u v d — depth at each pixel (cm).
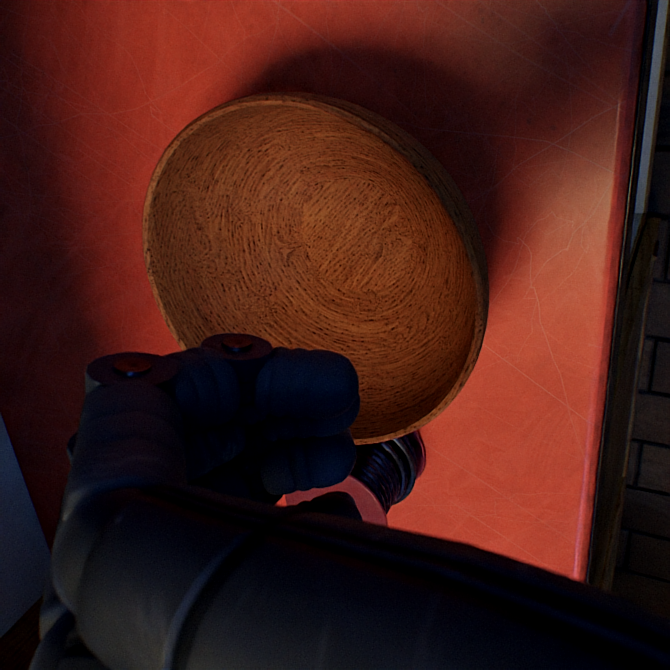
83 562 6.6
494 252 26.3
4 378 42.4
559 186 24.3
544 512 30.7
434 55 24.0
